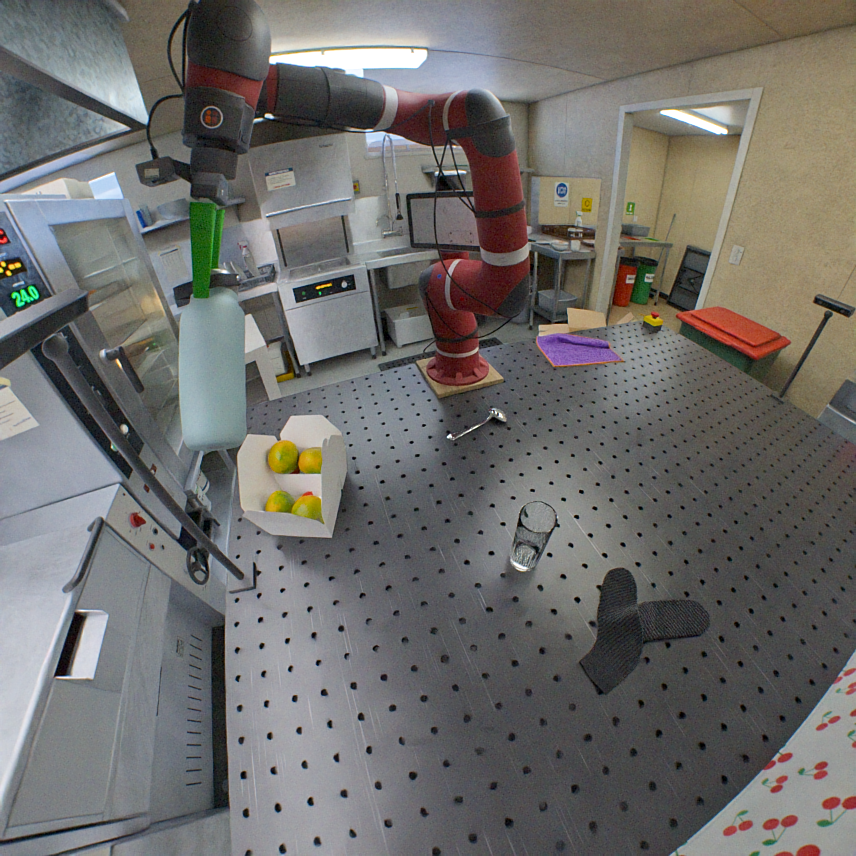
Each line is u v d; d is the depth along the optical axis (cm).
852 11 47.0
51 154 67.1
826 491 55.5
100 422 30.1
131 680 51.4
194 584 95.0
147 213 204.0
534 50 128.3
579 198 322.9
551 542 60.6
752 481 62.8
